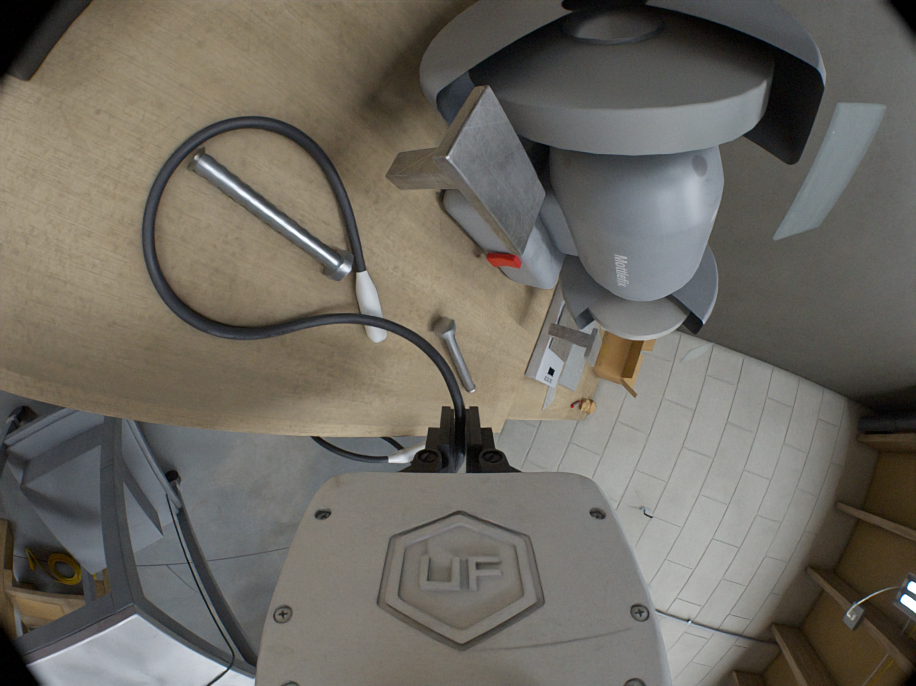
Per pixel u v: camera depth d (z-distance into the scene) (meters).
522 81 0.093
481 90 0.073
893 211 0.158
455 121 0.075
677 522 1.294
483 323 0.317
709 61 0.057
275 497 1.100
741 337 1.145
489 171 0.088
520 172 0.103
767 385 1.198
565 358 0.720
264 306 0.133
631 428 1.538
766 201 0.440
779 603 0.796
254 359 0.136
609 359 1.297
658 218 0.142
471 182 0.083
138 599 0.121
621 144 0.086
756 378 1.240
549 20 0.076
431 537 0.074
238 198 0.098
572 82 0.082
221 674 0.174
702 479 1.287
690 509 1.281
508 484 0.095
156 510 0.496
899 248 0.190
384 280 0.195
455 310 0.270
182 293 0.096
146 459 0.476
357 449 1.470
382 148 0.156
